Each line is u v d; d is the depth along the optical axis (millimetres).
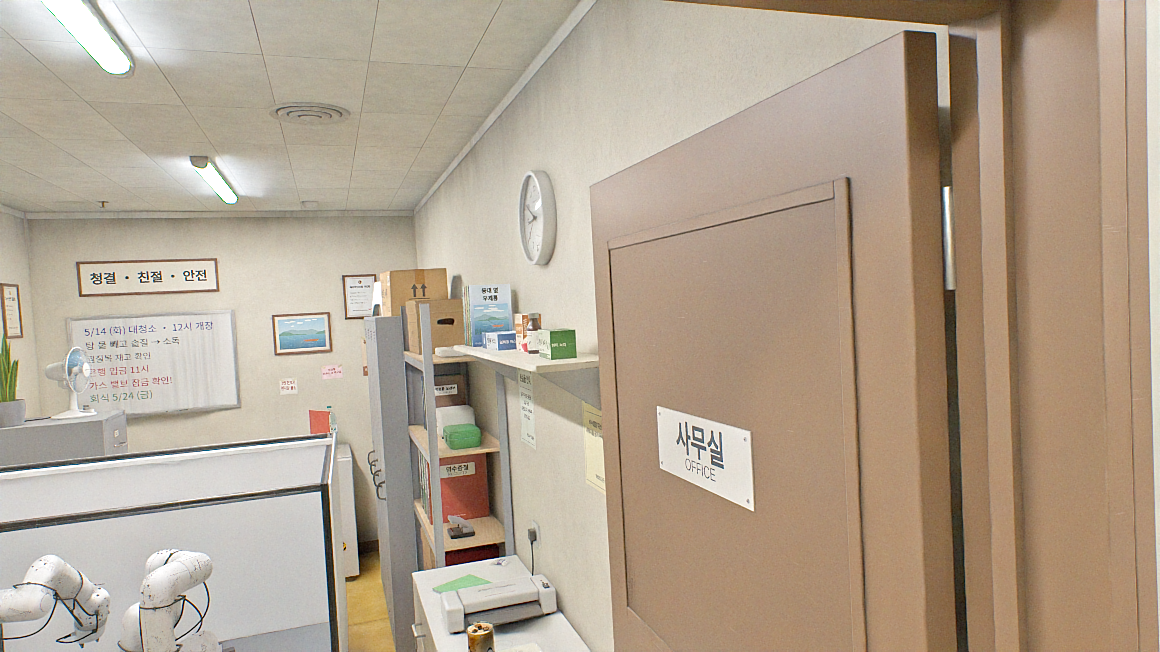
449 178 3999
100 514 1709
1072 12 593
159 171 3745
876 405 766
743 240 985
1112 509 593
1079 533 615
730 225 1014
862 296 775
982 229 670
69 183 3945
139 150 3275
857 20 949
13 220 4643
